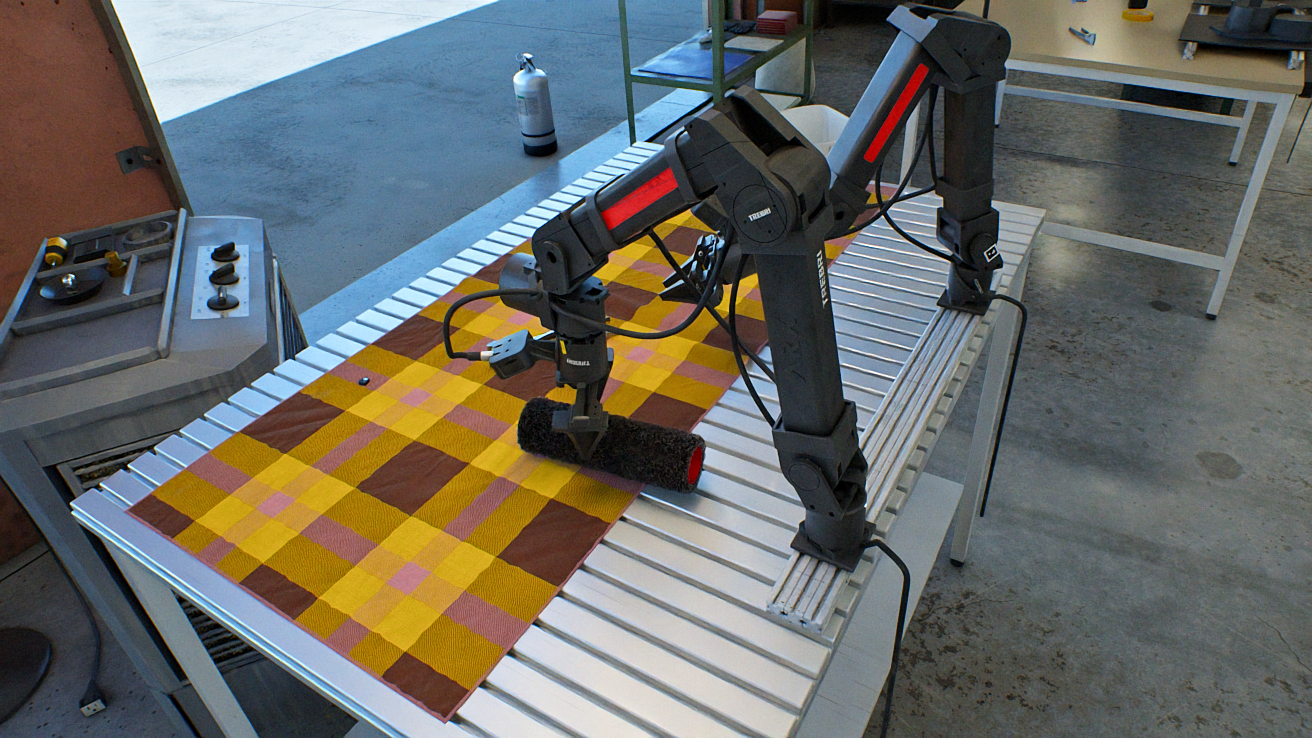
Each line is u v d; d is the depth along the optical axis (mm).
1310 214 3426
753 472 984
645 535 911
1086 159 3985
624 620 822
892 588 1690
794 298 701
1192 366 2619
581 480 986
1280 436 2331
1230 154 3971
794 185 648
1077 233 2932
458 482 996
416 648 806
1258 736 1626
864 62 5452
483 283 1387
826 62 5498
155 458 1061
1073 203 3604
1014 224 1471
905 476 967
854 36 5981
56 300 1356
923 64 976
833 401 766
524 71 4208
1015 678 1766
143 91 2074
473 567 886
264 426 1104
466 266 1449
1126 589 1937
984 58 979
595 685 764
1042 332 2816
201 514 972
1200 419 2411
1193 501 2150
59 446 1195
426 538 924
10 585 2114
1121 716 1678
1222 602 1888
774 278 701
